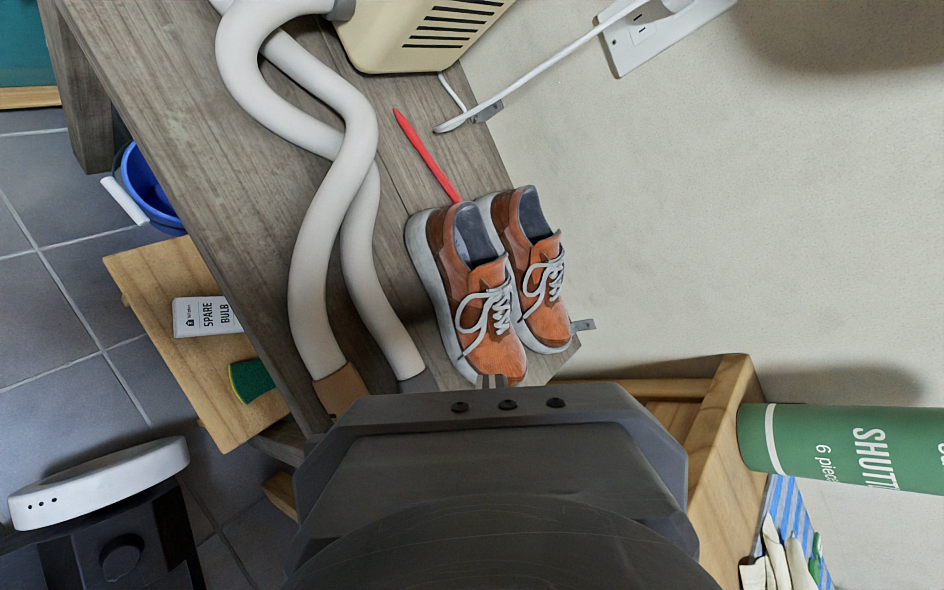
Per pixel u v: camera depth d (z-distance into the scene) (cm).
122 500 60.5
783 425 37.7
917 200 34.0
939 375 37.8
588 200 53.3
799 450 36.3
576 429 11.3
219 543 77.5
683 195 45.6
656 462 11.8
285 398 36.1
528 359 55.2
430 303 45.7
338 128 42.2
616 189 50.2
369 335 40.4
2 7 53.4
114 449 70.3
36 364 66.0
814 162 37.2
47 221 69.8
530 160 56.4
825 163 36.8
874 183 35.2
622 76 44.0
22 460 63.2
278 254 36.0
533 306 51.0
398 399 13.4
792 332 44.2
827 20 33.1
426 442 11.0
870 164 34.9
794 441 36.7
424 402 13.0
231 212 34.1
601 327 60.5
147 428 73.6
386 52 40.8
